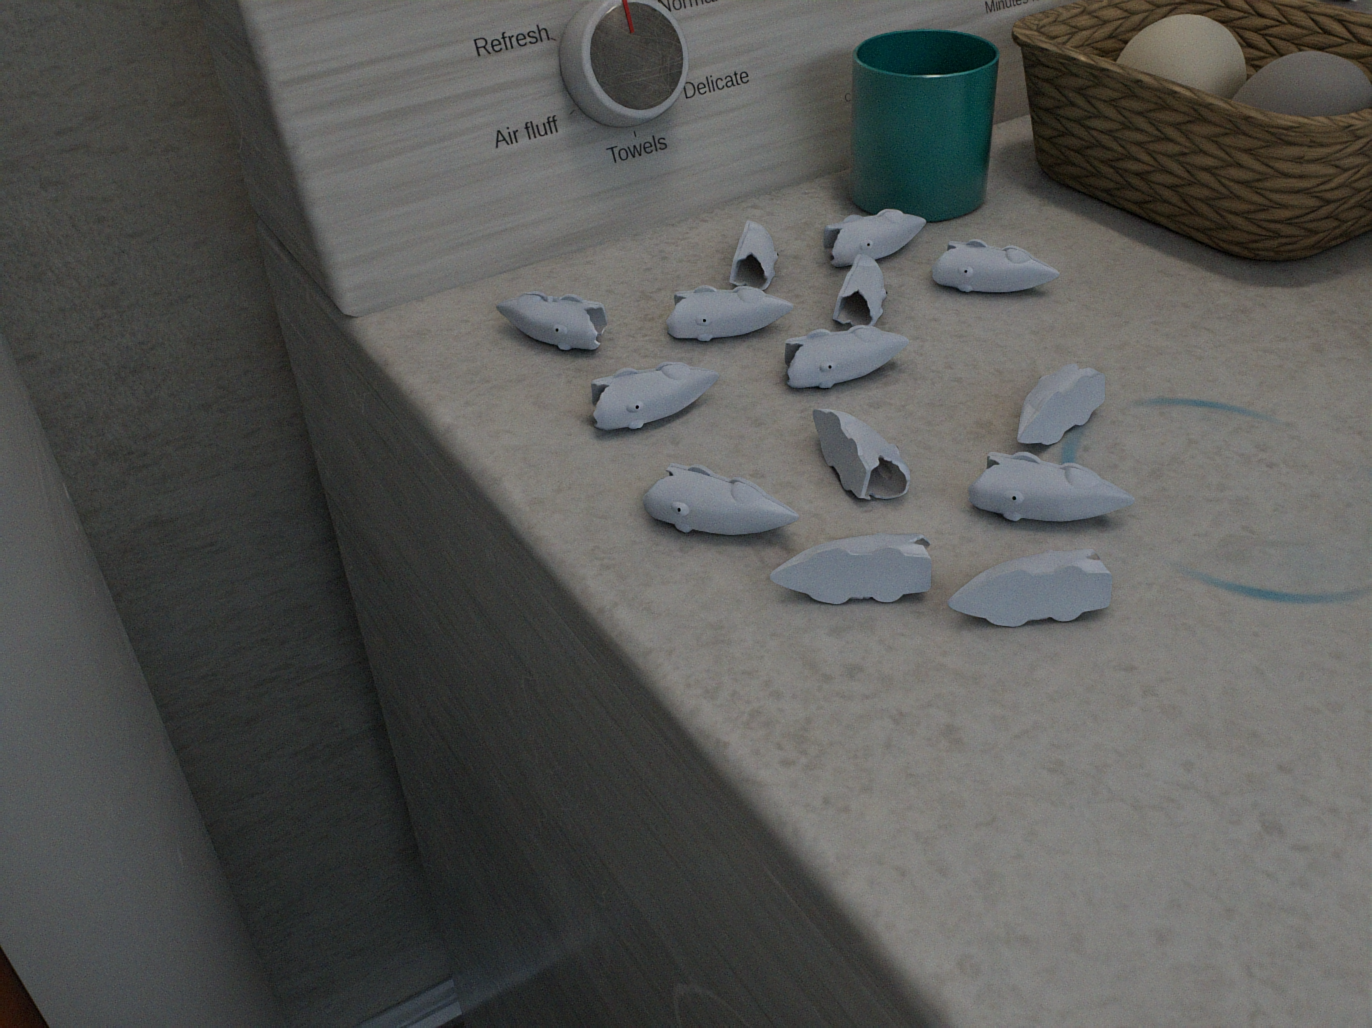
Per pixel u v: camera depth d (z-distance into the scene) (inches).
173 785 21.48
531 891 27.49
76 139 29.34
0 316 30.36
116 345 32.11
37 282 30.42
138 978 18.68
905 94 24.82
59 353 31.49
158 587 36.04
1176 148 24.22
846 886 13.79
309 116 23.28
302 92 23.17
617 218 26.32
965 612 16.64
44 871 16.33
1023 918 13.34
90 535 34.23
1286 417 20.29
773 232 26.31
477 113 24.67
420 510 23.96
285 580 38.12
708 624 17.10
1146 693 15.77
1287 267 24.17
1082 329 22.71
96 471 33.45
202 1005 20.99
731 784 15.20
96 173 29.91
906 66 27.12
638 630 17.06
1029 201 26.94
